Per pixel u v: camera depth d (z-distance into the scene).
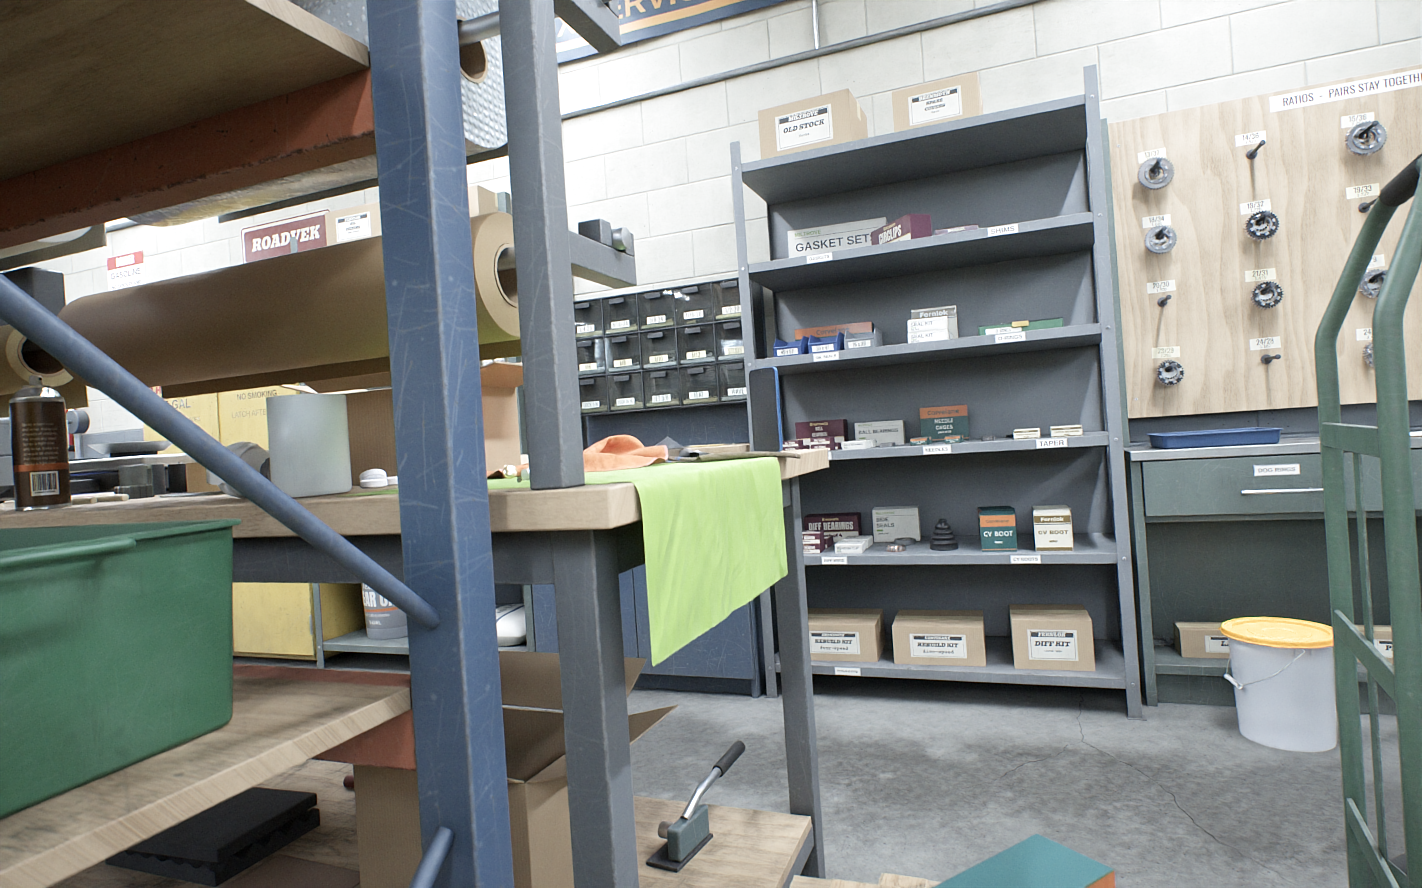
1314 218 2.509
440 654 0.663
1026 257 2.841
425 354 0.662
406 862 1.265
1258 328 2.570
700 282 3.357
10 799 0.469
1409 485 0.860
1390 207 1.066
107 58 0.637
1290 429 2.597
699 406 3.285
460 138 0.696
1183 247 2.643
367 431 1.246
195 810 0.499
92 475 1.548
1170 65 2.702
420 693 0.671
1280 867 1.563
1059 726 2.339
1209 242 2.615
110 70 0.656
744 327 2.782
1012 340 2.461
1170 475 2.399
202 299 1.017
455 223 0.682
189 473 1.273
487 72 0.977
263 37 0.622
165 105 0.725
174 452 3.886
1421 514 2.198
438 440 0.659
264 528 0.863
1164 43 2.708
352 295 0.923
